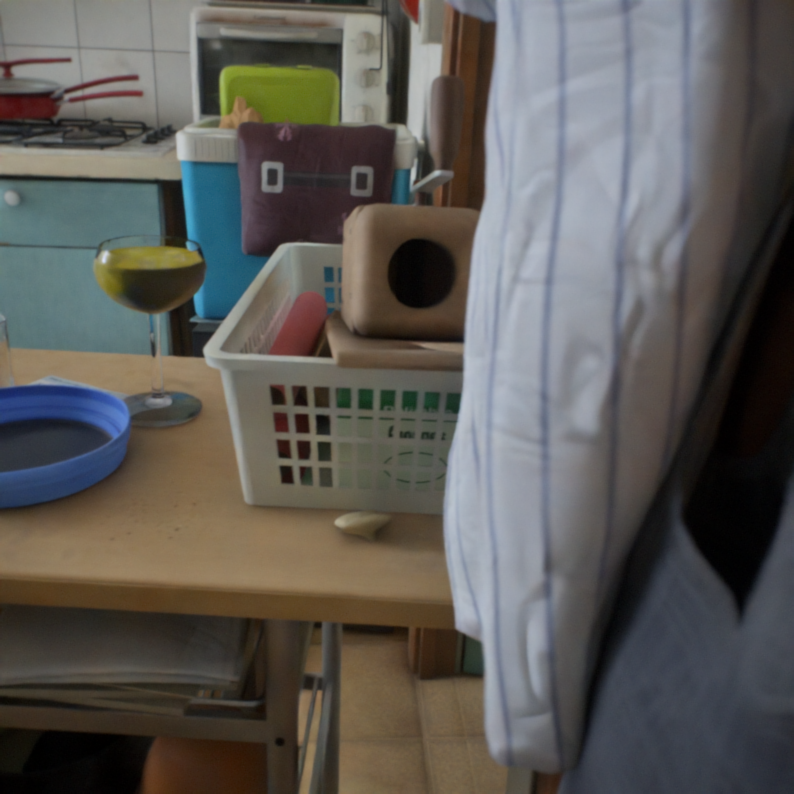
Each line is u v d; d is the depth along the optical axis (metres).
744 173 0.304
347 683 1.590
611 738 0.349
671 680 0.318
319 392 0.740
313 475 0.648
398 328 0.629
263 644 0.848
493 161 0.444
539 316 0.343
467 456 0.491
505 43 0.421
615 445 0.338
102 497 0.665
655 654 0.334
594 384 0.332
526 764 0.402
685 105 0.298
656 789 0.306
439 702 1.553
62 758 0.890
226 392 0.620
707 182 0.300
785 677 0.226
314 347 0.851
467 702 1.556
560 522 0.350
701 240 0.308
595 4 0.315
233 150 1.393
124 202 1.875
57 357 0.951
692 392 0.336
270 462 0.644
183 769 0.739
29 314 1.958
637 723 0.330
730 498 0.410
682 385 0.331
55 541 0.605
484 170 1.260
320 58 2.224
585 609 0.362
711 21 0.286
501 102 0.431
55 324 1.971
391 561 0.598
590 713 0.389
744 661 0.252
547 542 0.356
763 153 0.306
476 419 0.477
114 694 0.628
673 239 0.311
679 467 0.342
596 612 0.371
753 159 0.305
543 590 0.364
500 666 0.387
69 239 1.899
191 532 0.623
